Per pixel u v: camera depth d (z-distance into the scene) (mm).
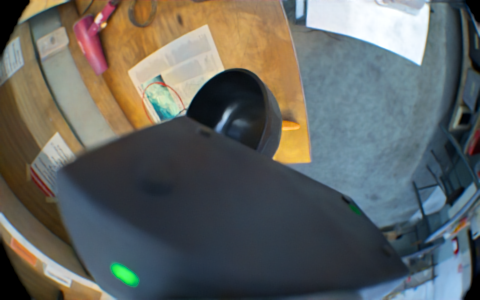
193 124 65
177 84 373
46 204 180
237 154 58
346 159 1511
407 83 802
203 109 194
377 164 1439
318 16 288
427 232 892
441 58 476
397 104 956
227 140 68
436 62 532
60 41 173
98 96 384
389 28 231
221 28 262
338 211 53
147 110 457
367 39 282
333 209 53
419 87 763
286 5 756
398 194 1675
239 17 241
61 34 165
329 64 966
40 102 171
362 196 1867
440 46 418
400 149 1219
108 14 211
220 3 224
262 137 115
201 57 313
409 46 232
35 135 165
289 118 375
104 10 191
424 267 1371
